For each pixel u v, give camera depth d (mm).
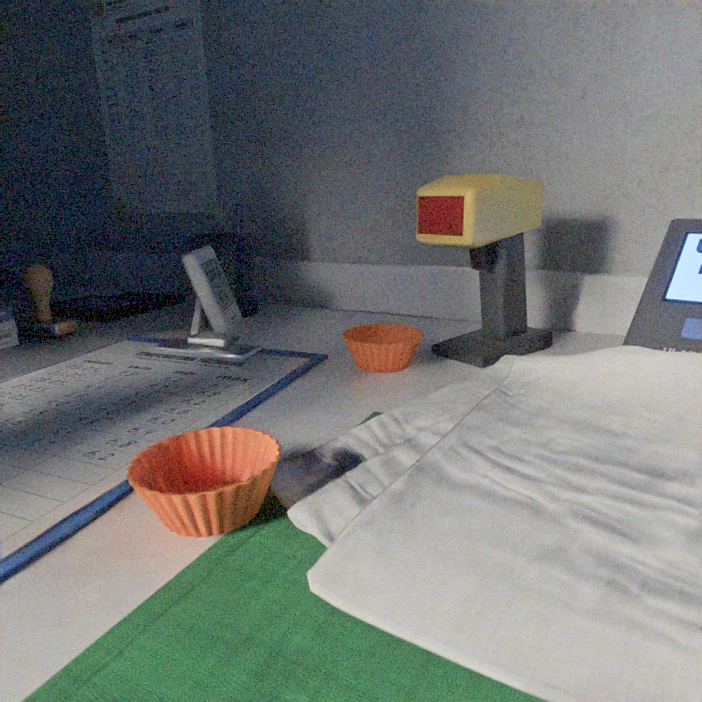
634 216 526
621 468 270
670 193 507
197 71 717
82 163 866
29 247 989
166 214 810
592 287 544
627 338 385
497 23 537
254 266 736
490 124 566
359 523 222
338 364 476
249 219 742
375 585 199
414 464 263
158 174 796
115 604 201
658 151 503
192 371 452
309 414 370
